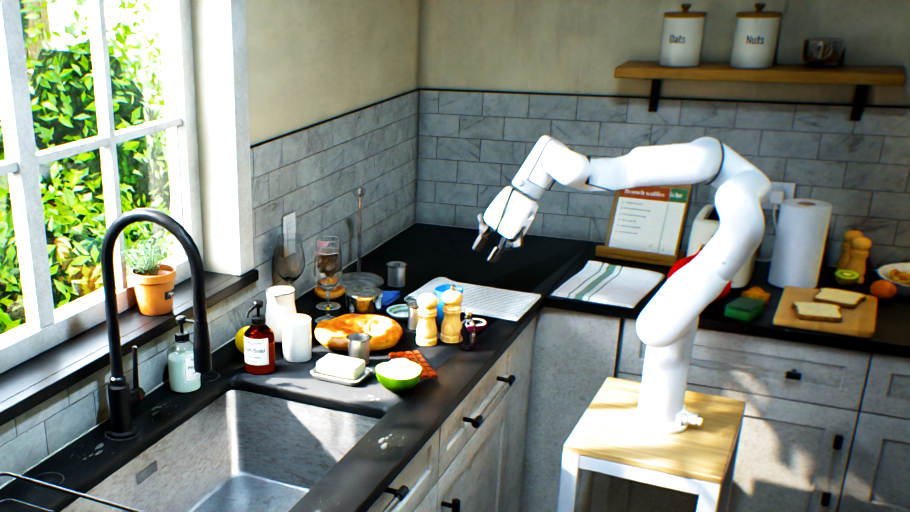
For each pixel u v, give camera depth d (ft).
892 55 8.819
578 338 9.090
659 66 9.345
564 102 10.339
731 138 9.669
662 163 6.794
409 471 6.749
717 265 6.788
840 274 9.026
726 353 8.497
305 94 8.766
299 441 7.439
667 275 8.826
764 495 8.749
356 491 5.885
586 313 8.972
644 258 9.888
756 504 8.812
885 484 8.218
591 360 9.099
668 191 9.905
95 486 6.257
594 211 10.567
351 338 7.699
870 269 9.457
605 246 10.099
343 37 9.244
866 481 8.263
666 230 9.916
